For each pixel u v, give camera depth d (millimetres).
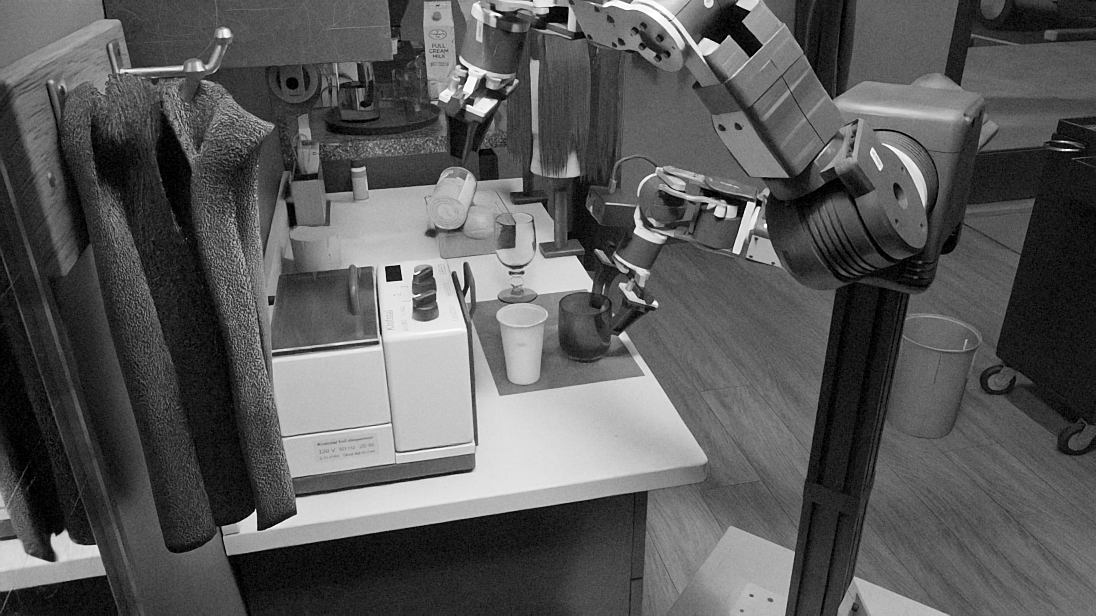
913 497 2135
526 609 1070
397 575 1000
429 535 984
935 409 2312
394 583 1004
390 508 922
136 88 503
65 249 485
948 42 3578
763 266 3464
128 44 688
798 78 599
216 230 510
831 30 3310
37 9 536
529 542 1022
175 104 502
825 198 639
